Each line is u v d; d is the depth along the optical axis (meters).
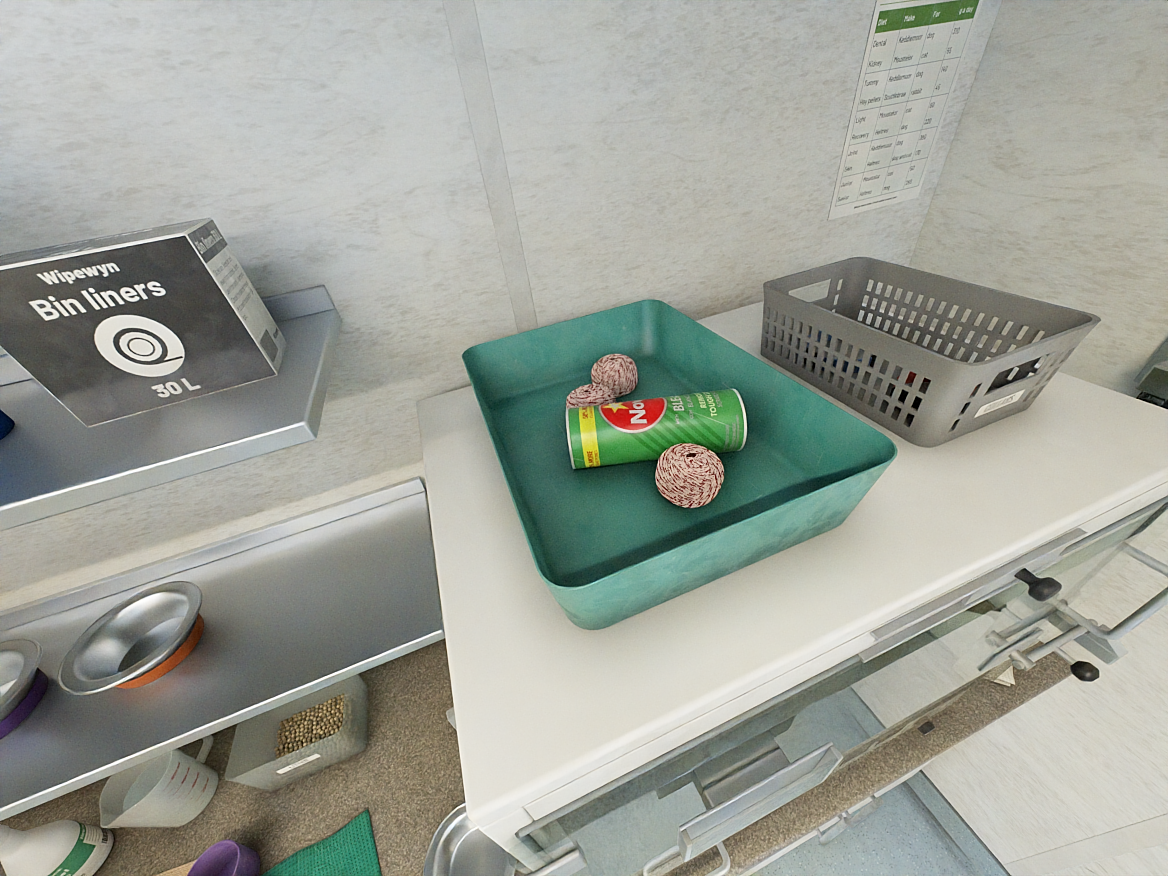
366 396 0.651
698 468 0.382
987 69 0.699
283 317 0.547
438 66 0.475
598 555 0.380
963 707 0.798
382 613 0.588
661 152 0.607
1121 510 0.398
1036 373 0.423
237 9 0.405
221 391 0.408
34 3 0.366
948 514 0.372
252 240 0.502
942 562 0.339
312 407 0.369
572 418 0.436
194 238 0.352
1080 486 0.378
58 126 0.406
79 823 0.765
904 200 0.802
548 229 0.610
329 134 0.475
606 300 0.703
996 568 0.356
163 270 0.346
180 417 0.376
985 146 0.730
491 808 0.255
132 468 0.322
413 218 0.546
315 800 0.809
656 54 0.540
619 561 0.372
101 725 0.517
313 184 0.493
